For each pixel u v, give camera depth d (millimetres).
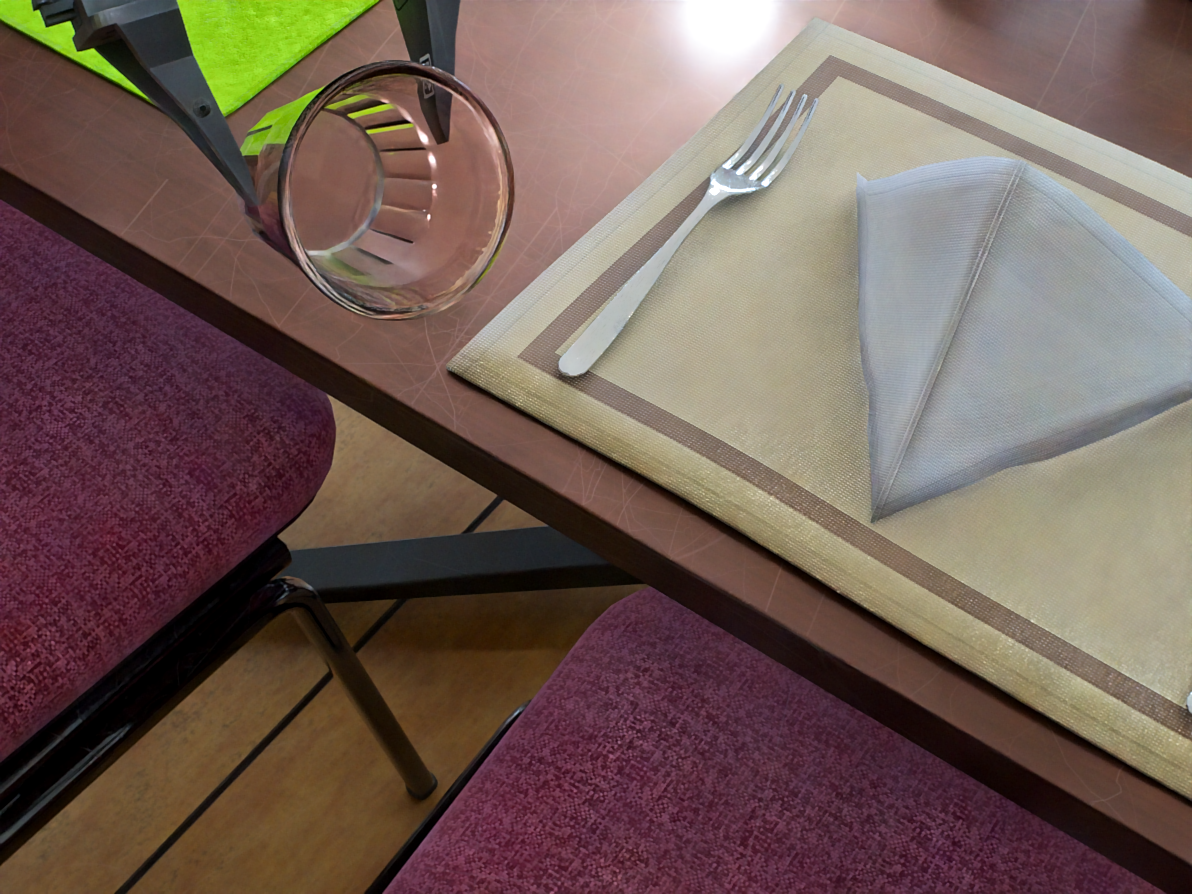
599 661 1053
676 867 962
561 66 944
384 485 1725
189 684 1133
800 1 975
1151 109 920
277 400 1175
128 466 1135
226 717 1570
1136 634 722
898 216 797
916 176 781
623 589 1650
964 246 725
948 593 734
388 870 1049
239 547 1144
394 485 1725
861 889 953
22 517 1110
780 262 850
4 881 1477
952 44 953
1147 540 751
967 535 753
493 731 1560
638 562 766
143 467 1135
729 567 748
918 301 762
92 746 1100
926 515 760
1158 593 735
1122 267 733
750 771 997
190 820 1512
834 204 874
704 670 1040
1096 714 699
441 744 1552
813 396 800
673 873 960
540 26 964
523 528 1628
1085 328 743
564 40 957
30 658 1064
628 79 937
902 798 988
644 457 779
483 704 1576
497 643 1615
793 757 1003
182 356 1192
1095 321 743
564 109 923
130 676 1128
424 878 972
